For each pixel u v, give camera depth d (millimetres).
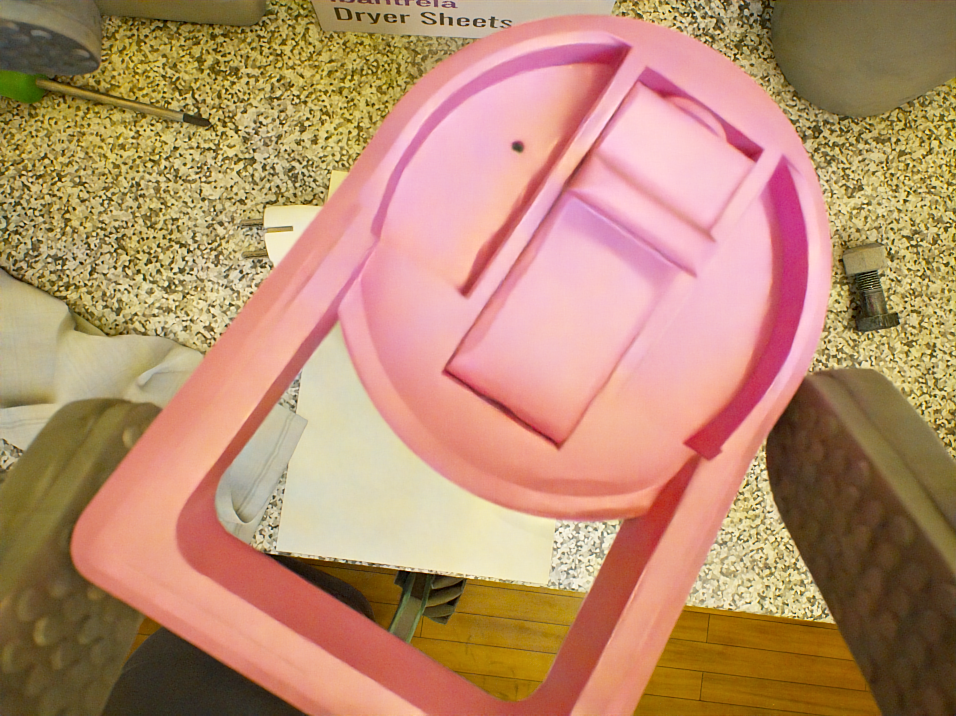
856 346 428
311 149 419
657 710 1323
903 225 433
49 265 409
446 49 426
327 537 408
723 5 435
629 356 83
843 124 435
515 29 85
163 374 398
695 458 85
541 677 1316
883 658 74
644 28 85
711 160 80
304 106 420
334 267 79
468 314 82
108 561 69
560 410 82
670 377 94
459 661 1311
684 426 95
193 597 70
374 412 413
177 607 70
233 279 414
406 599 1083
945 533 67
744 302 94
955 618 63
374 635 80
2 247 409
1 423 378
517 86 90
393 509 411
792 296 90
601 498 88
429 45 426
